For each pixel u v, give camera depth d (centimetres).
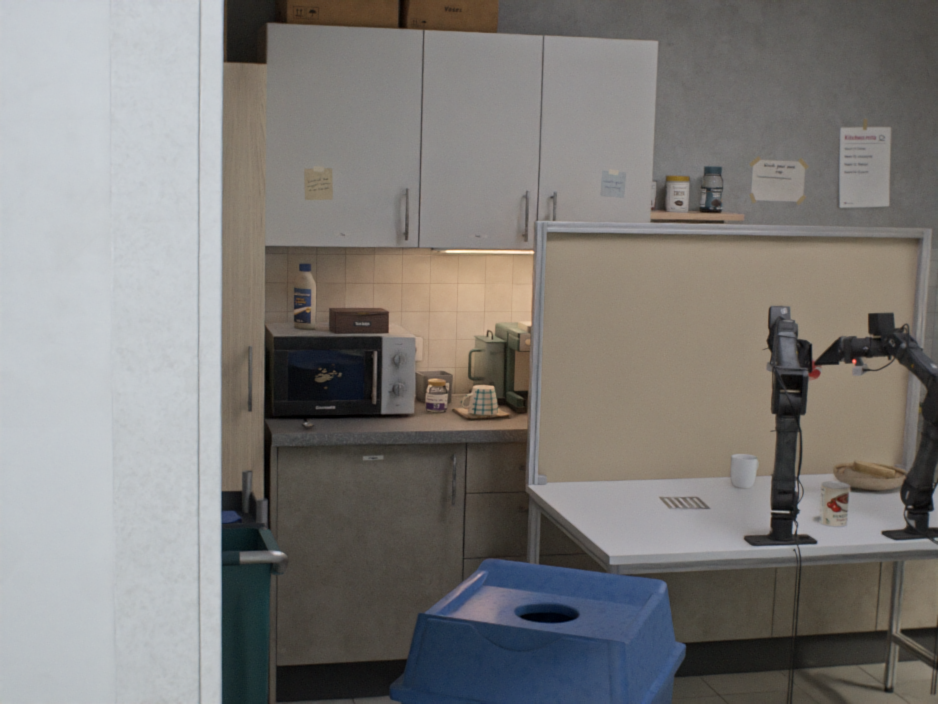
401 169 460.7
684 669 490.6
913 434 469.0
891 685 480.9
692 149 517.4
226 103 420.6
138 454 96.6
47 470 96.5
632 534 387.0
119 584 97.6
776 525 380.1
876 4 525.4
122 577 97.6
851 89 528.1
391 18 457.9
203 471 97.8
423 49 457.0
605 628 293.1
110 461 97.4
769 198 527.0
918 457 387.1
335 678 462.1
